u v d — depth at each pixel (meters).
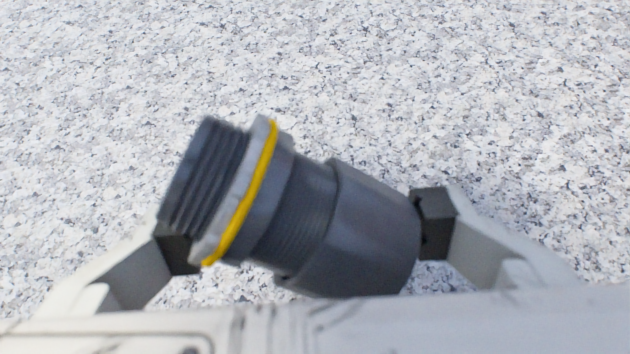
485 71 0.341
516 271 0.076
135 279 0.094
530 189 0.291
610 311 0.059
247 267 0.282
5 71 0.383
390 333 0.058
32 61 0.387
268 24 0.385
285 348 0.057
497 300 0.063
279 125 0.333
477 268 0.094
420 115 0.326
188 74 0.365
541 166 0.299
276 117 0.336
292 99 0.343
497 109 0.323
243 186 0.074
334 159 0.101
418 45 0.359
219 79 0.359
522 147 0.307
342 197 0.086
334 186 0.091
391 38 0.365
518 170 0.298
